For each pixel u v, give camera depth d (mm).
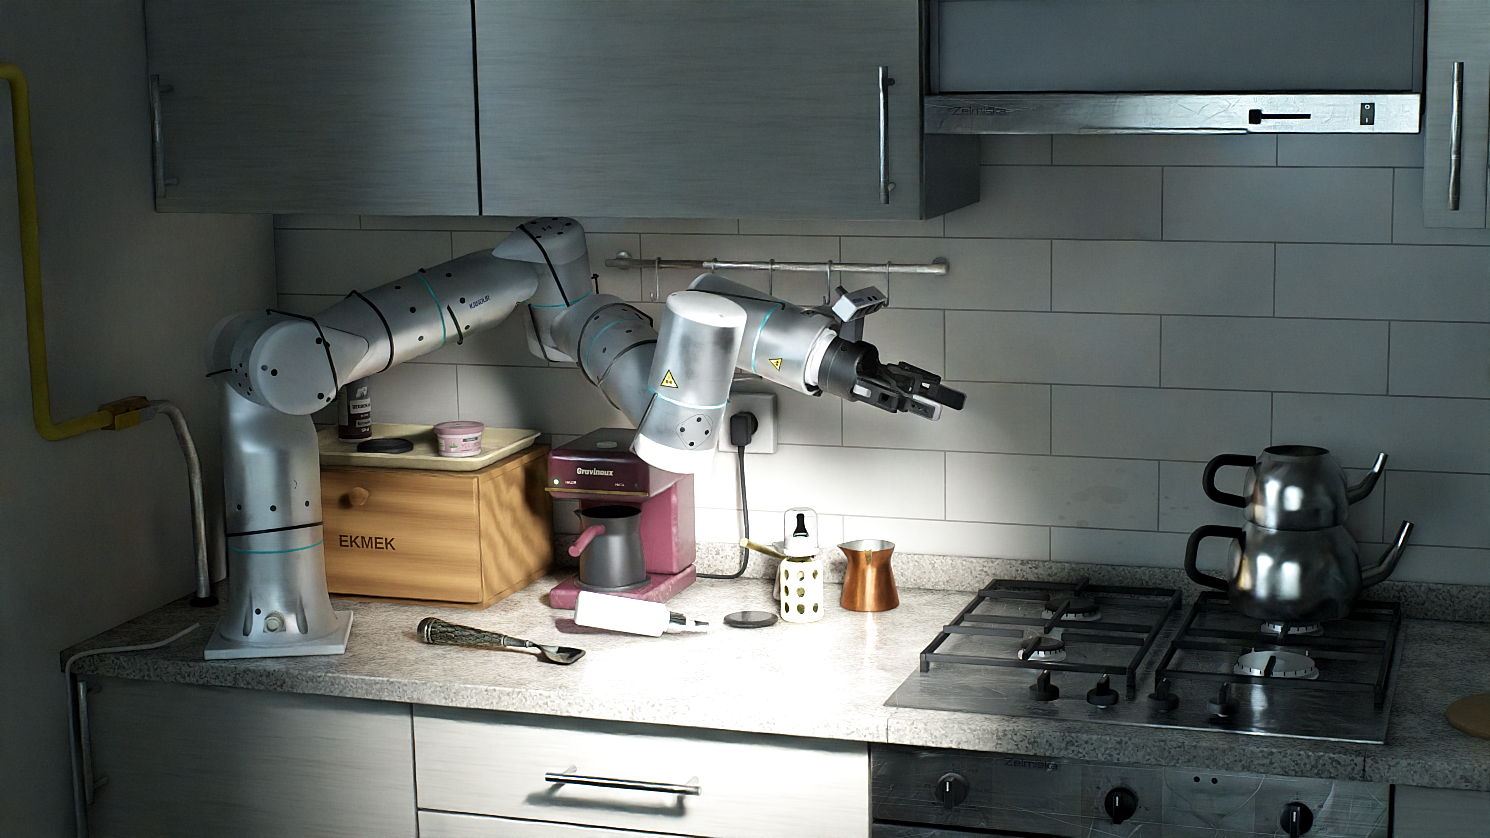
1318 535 2940
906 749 2726
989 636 3033
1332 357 3074
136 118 3181
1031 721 2681
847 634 3070
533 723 2882
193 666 2991
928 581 3297
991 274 3201
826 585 3334
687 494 3307
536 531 3390
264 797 3026
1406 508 3077
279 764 3010
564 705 2831
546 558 3428
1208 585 3004
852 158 2901
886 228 3237
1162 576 3190
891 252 3240
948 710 2724
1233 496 2986
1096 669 2796
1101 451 3194
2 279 2913
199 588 3276
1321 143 3032
